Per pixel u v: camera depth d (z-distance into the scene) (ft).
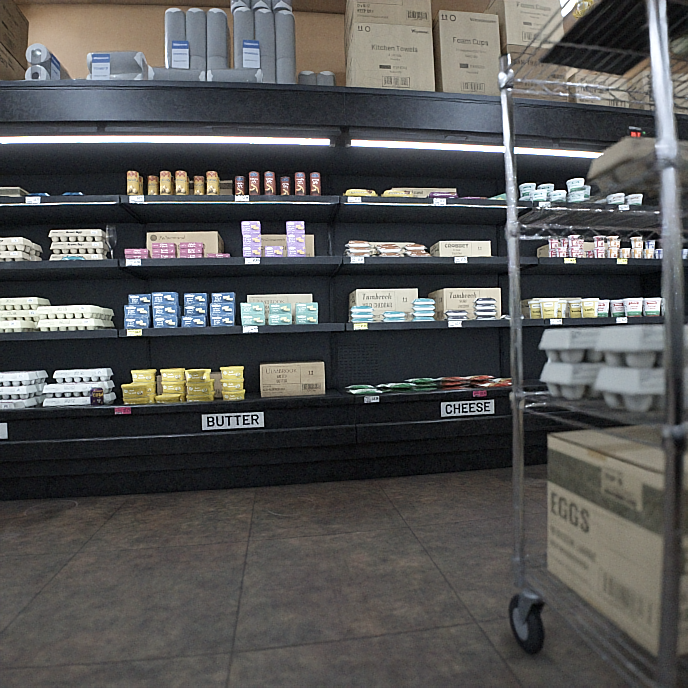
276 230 9.789
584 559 2.696
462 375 10.443
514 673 3.029
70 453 6.777
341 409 7.466
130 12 9.999
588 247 9.962
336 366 9.985
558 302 9.381
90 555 4.991
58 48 9.788
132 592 4.218
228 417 7.194
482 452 7.936
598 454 2.573
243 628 3.656
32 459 6.697
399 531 5.501
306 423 7.387
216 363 9.653
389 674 3.084
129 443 6.902
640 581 2.254
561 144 8.134
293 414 7.355
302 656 3.301
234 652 3.356
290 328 8.083
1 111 6.691
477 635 3.469
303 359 9.916
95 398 7.490
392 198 8.578
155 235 8.510
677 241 1.854
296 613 3.858
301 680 3.050
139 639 3.510
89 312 7.648
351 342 10.062
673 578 1.886
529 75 8.086
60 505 6.618
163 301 7.823
